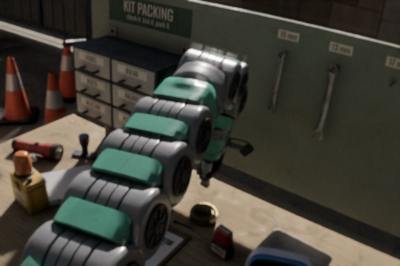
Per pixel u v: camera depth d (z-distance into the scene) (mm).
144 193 437
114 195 437
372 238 2211
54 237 408
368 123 852
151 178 453
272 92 934
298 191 1021
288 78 928
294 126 963
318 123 890
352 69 832
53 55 4621
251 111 1021
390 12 2914
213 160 876
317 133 934
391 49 770
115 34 1201
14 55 4564
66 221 417
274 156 1028
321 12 3232
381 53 785
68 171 1194
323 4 3198
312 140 948
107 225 409
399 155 834
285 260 712
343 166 923
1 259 893
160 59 1046
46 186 1042
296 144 977
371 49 794
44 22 5042
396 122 815
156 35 1114
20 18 5337
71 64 3504
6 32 5396
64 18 4777
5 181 1156
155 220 442
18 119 3139
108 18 1200
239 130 1064
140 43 1160
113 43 1149
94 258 385
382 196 889
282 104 962
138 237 419
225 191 1192
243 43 965
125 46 1129
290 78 925
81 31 4673
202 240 1005
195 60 642
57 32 4908
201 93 565
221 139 859
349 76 841
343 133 895
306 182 998
